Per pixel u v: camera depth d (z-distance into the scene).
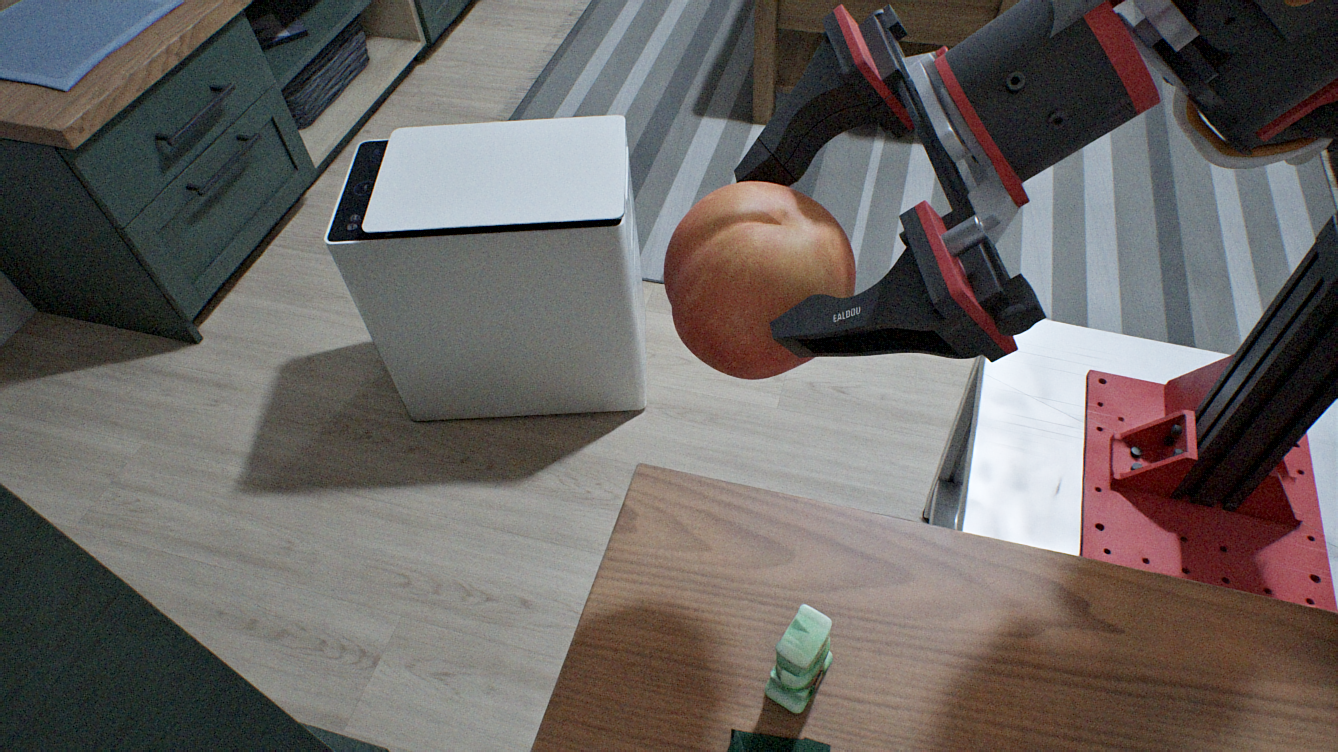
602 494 1.462
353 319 1.757
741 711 0.405
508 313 1.354
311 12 2.017
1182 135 2.018
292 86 1.957
